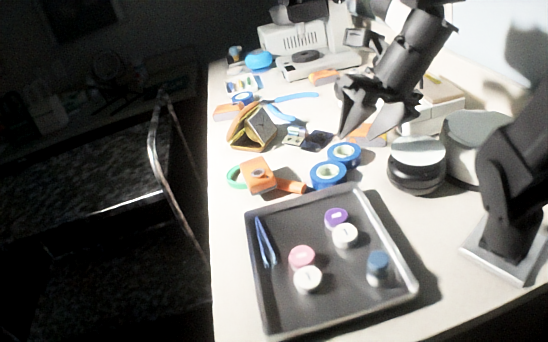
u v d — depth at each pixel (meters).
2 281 1.804
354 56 0.867
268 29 1.083
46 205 0.956
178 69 1.827
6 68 1.644
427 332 0.296
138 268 1.360
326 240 0.419
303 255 0.390
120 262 1.410
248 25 1.828
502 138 0.266
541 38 0.380
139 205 0.850
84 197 0.938
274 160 0.597
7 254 2.031
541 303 0.334
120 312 1.184
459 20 0.555
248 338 0.336
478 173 0.302
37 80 1.430
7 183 1.187
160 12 1.690
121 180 0.967
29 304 1.604
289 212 0.475
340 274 0.373
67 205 0.924
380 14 0.388
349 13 1.050
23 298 1.650
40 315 1.226
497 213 0.290
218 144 0.689
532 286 0.297
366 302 0.337
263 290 0.378
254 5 1.766
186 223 0.913
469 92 0.573
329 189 0.474
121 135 1.255
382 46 0.407
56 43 1.629
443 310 0.310
